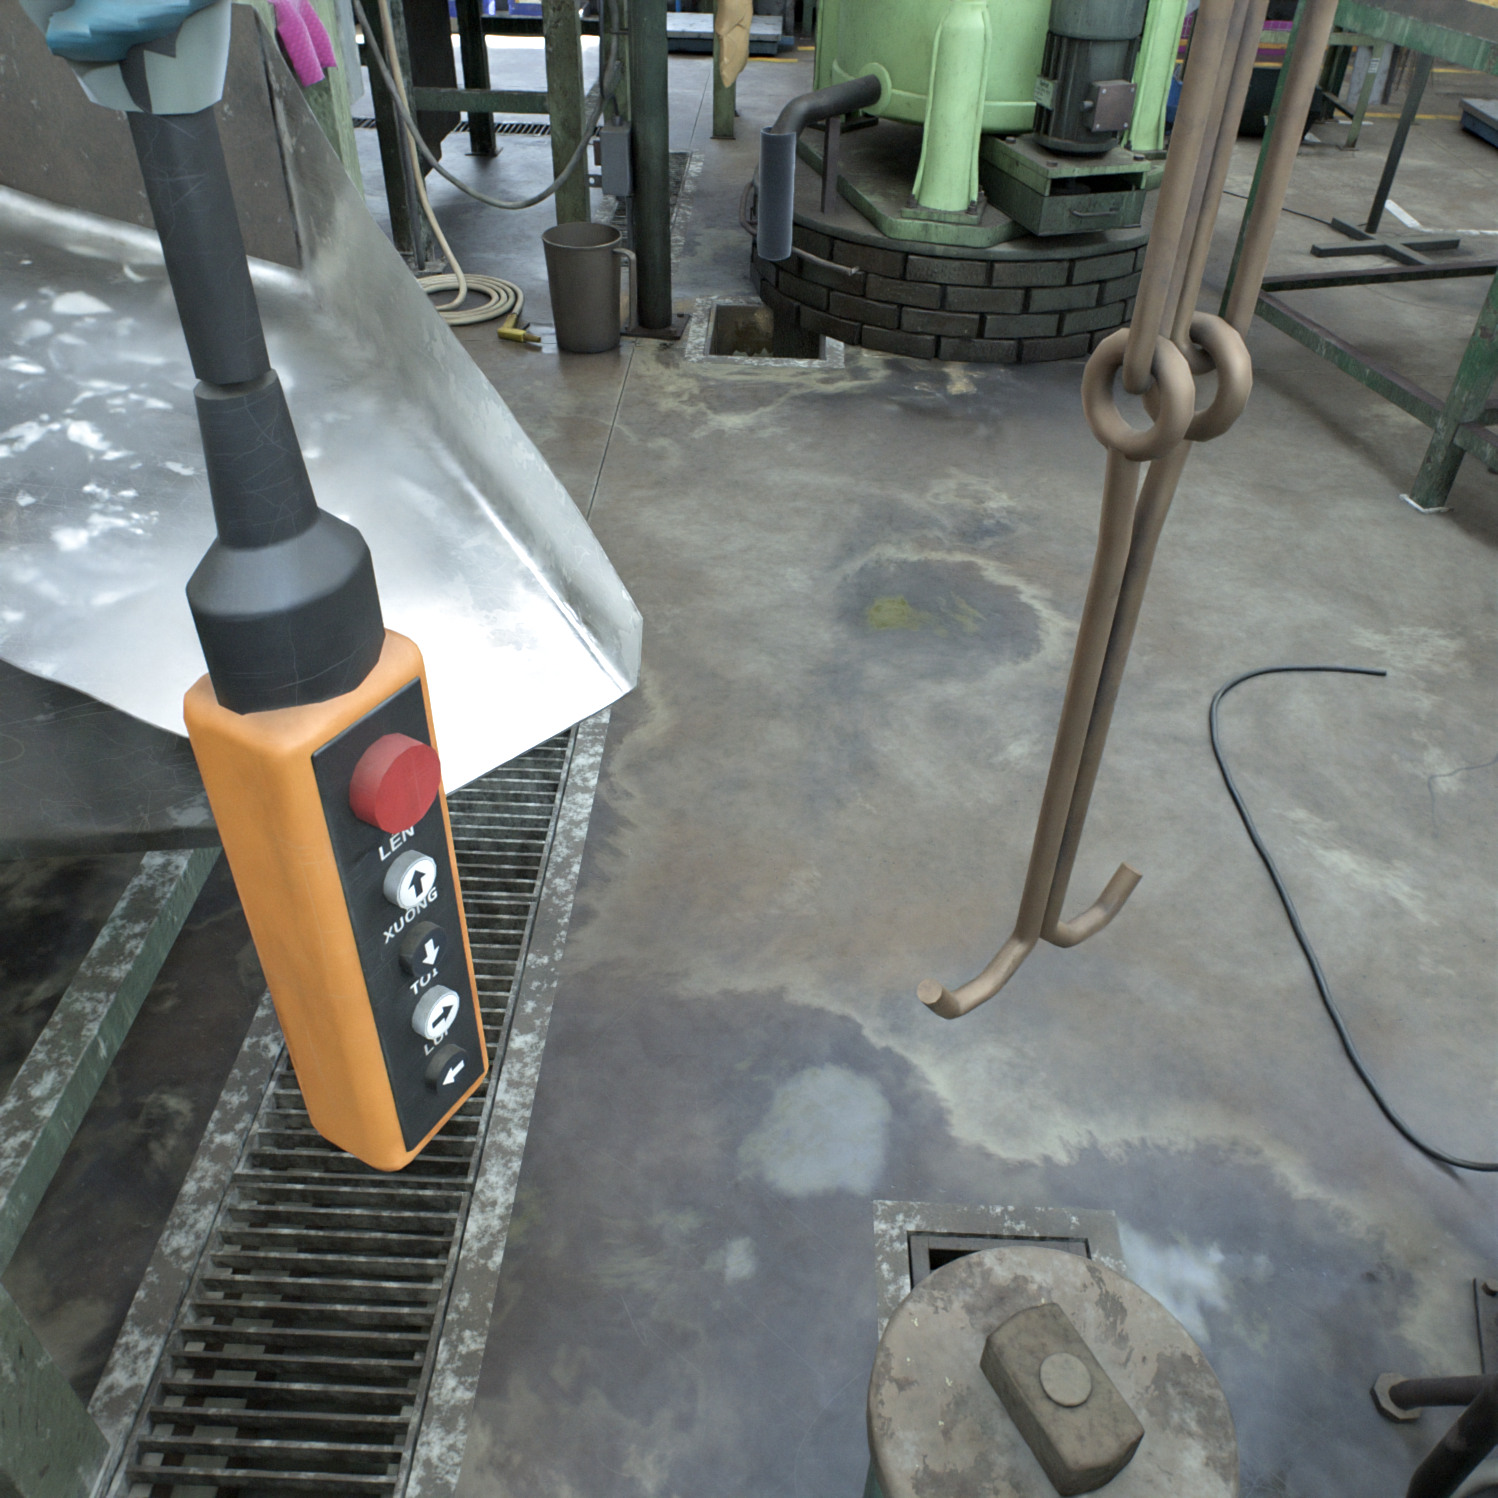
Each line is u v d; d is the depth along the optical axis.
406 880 0.464
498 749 1.049
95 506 1.109
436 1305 1.359
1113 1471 0.610
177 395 1.288
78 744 0.777
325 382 1.380
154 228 1.472
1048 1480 0.624
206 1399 1.403
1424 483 2.716
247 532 0.380
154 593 1.044
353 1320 1.335
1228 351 0.421
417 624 1.113
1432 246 4.109
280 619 0.388
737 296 3.633
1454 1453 0.683
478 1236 1.387
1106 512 0.454
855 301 3.301
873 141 3.678
